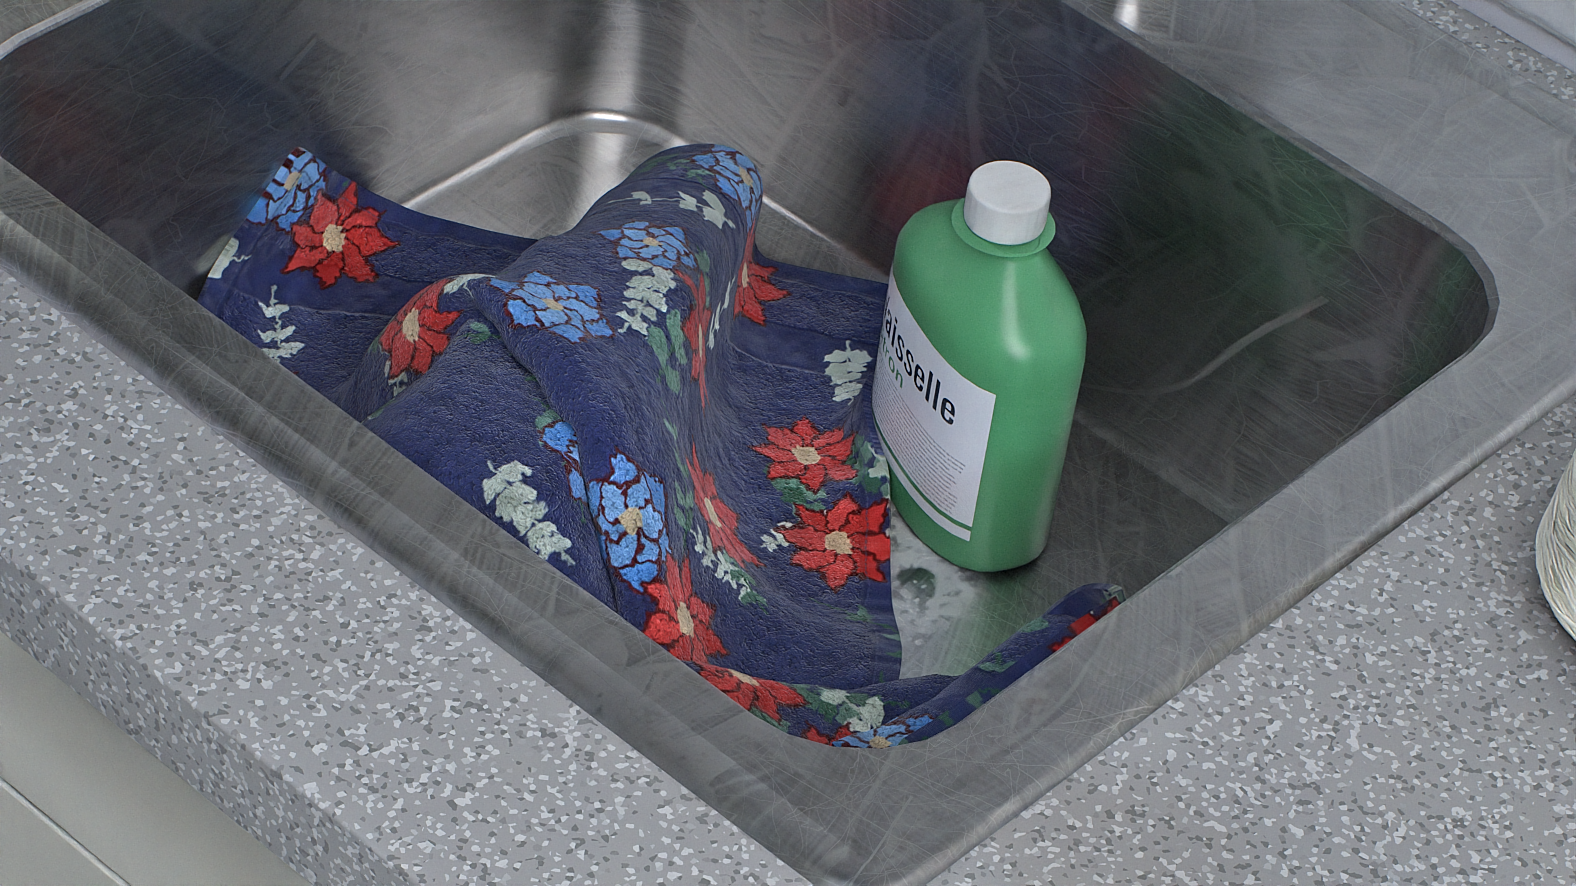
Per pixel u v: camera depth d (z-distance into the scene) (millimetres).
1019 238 1549
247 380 1410
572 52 1776
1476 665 1377
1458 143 1566
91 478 1374
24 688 1477
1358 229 1558
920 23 1667
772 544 1621
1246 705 1354
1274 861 1307
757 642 1568
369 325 1691
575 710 1323
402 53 1696
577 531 1530
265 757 1296
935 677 1553
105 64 1567
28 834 1534
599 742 1314
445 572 1354
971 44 1653
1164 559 1647
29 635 1363
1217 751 1338
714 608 1564
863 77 1703
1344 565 1403
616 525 1530
